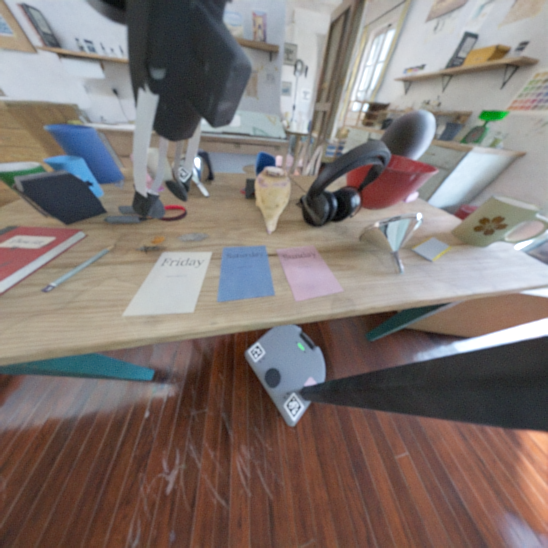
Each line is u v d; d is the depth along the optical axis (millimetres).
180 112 135
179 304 245
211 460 585
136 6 90
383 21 2754
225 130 1476
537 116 1372
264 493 544
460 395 118
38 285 249
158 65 107
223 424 653
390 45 2553
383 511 539
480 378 105
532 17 1363
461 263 384
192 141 207
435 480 595
